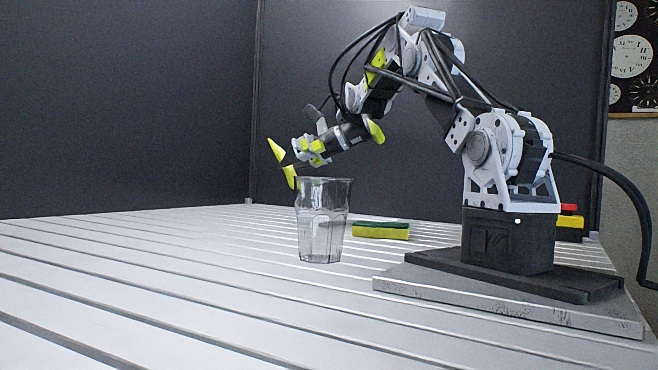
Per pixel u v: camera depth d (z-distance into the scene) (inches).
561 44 40.41
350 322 14.16
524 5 41.87
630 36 70.59
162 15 43.66
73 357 10.69
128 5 40.28
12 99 32.40
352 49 50.71
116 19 39.32
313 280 19.28
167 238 27.99
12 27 32.10
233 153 54.31
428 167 46.58
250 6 55.34
